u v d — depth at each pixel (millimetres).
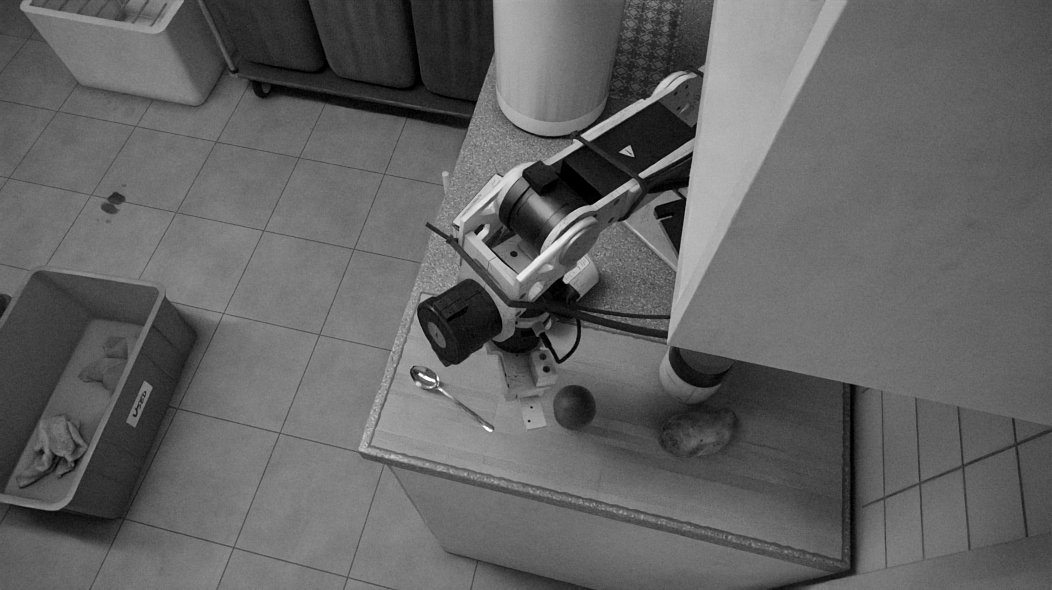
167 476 1748
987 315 295
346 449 1781
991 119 207
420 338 932
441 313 542
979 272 271
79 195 2168
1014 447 570
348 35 1999
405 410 883
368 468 1757
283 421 1817
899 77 202
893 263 279
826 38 196
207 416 1823
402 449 860
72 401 1839
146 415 1733
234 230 2105
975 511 603
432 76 2067
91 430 1801
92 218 2127
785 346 361
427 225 549
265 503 1716
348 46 2038
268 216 2129
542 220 514
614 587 1491
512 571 1640
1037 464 539
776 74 470
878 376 366
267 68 2240
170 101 2348
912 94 206
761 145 251
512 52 966
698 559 961
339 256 2060
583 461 852
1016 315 290
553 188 522
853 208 256
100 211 2139
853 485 864
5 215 2132
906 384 367
